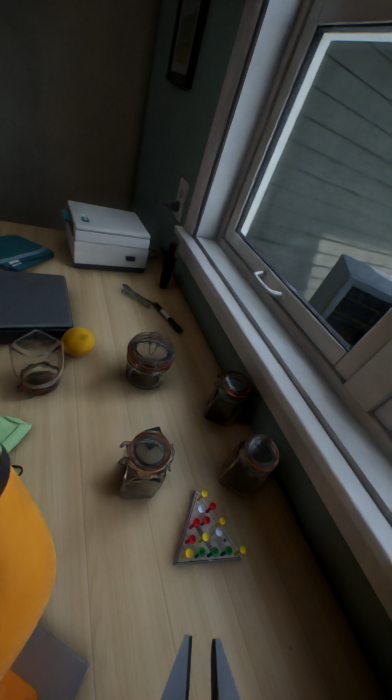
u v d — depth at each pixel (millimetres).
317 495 452
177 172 941
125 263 864
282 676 340
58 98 1141
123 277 865
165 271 847
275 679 336
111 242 797
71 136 1242
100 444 469
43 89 1109
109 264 844
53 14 985
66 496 399
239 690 319
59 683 272
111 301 759
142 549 384
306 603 403
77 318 667
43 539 135
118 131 1286
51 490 398
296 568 432
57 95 1134
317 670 355
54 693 267
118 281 840
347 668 366
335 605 414
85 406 510
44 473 411
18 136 1183
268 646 355
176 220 961
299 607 397
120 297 786
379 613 366
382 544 325
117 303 761
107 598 338
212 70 715
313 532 461
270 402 529
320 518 448
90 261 812
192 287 859
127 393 561
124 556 372
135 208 1467
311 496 463
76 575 343
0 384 486
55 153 1266
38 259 763
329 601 415
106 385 558
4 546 111
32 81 1083
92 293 756
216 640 174
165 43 1009
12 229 851
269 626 370
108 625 322
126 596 345
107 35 1063
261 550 434
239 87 612
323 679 350
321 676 352
